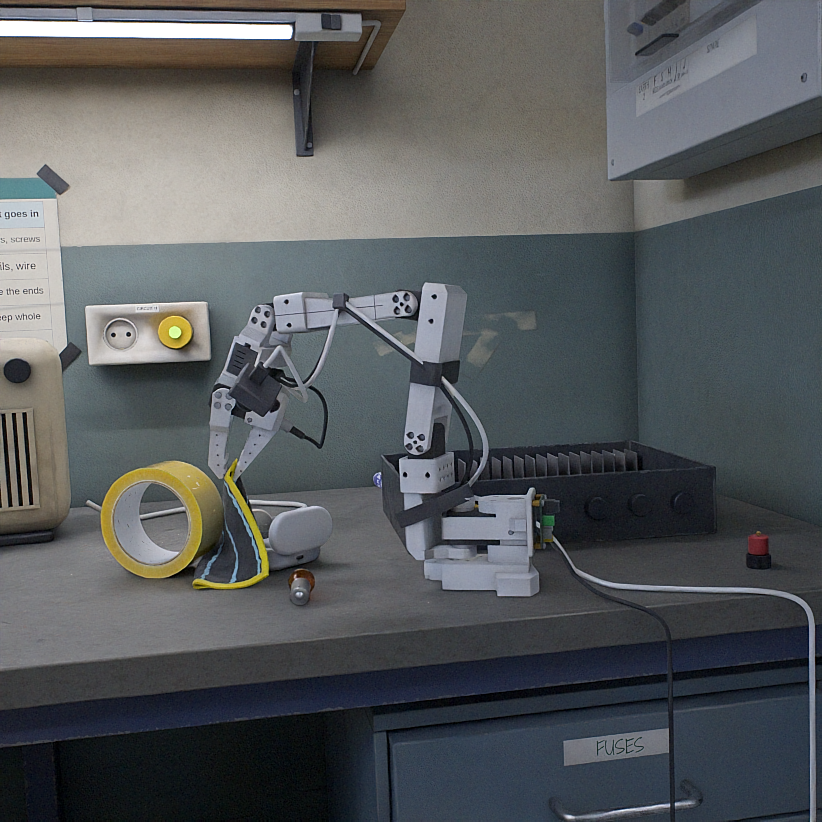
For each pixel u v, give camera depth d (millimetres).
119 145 1315
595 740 843
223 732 1405
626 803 854
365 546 1023
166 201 1332
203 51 1243
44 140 1298
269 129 1350
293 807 1432
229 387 899
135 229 1328
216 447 918
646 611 761
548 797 840
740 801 874
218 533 948
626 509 999
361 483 1413
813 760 793
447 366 828
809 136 1016
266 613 793
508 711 842
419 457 846
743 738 870
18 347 1084
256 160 1350
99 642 735
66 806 1372
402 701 776
